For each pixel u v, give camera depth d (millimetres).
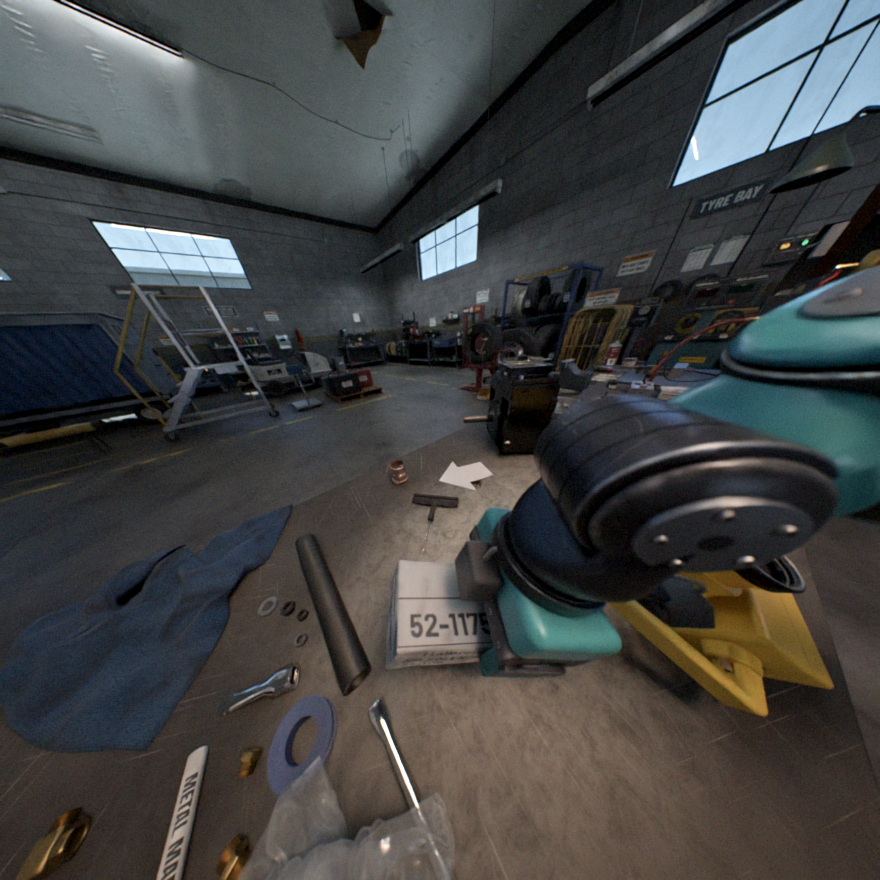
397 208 6201
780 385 63
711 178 2643
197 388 5504
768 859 138
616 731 185
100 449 2672
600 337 3373
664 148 2788
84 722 208
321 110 3561
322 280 6902
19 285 4036
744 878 134
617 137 3014
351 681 205
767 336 67
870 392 51
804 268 1703
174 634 270
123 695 223
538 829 152
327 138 4042
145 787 179
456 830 153
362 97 3443
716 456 57
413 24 2732
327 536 394
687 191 2796
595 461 75
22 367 2829
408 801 158
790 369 61
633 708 195
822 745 171
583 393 1021
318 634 263
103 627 258
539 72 3278
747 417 66
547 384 468
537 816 156
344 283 7316
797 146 2237
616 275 3584
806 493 53
